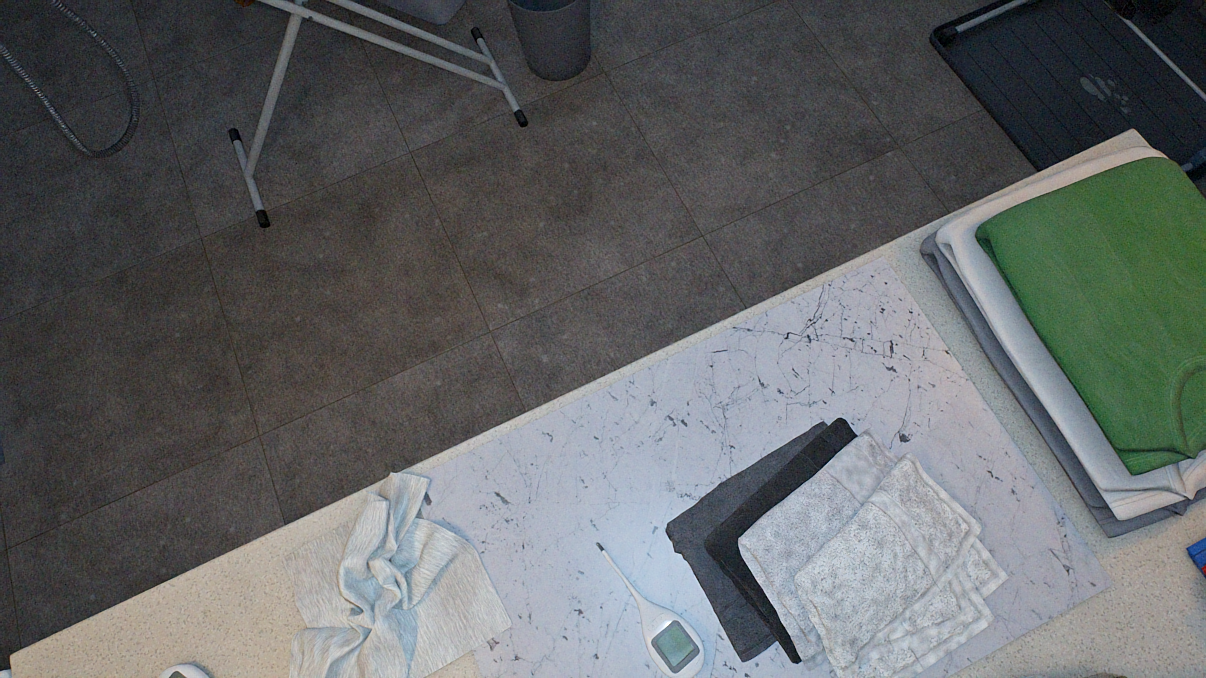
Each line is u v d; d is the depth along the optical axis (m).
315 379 1.657
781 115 1.870
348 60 1.998
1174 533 0.613
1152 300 0.634
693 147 1.846
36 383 1.683
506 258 1.751
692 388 0.675
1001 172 1.780
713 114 1.880
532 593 0.615
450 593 0.617
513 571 0.622
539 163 1.847
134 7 2.105
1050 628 0.591
